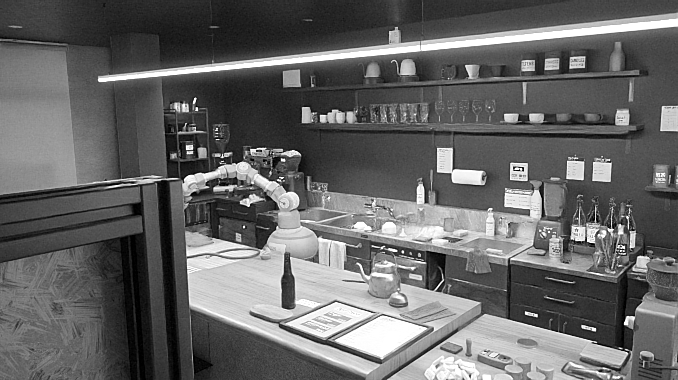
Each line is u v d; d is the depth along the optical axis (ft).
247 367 6.964
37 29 13.574
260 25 13.529
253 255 9.626
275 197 11.208
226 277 8.514
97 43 16.533
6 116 15.301
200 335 7.608
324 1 10.630
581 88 11.062
